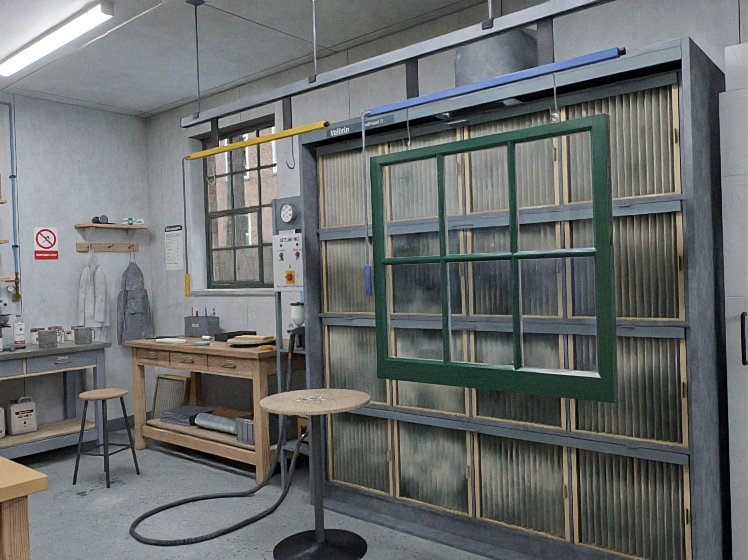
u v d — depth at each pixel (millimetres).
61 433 4944
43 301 5435
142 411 5196
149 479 4415
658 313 2647
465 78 3323
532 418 3013
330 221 3810
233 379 5432
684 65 2428
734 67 2574
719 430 2673
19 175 5307
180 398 5739
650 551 2693
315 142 3879
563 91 3018
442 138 3289
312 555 3081
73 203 5651
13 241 5260
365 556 3104
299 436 4117
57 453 5169
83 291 5592
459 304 3263
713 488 2566
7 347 4841
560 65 2232
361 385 3679
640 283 2678
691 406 2537
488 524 3143
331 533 3345
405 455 3488
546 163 2920
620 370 2736
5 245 5212
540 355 2967
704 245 2535
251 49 4426
